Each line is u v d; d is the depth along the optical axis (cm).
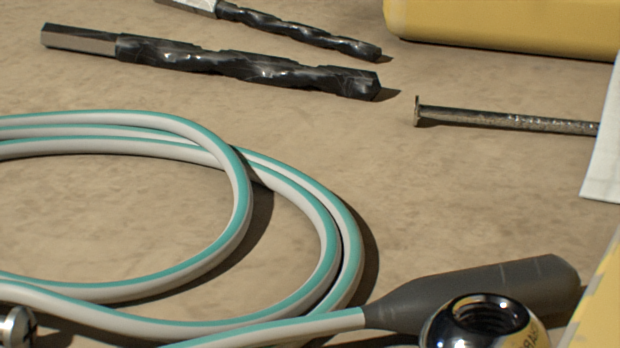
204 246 34.9
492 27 44.7
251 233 35.5
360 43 44.6
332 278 33.3
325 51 45.2
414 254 34.8
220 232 35.5
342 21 47.3
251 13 46.3
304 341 31.2
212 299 32.9
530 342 28.5
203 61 43.0
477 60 44.9
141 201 36.7
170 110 41.3
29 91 42.1
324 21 47.3
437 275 31.8
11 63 43.8
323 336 31.8
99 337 31.5
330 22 47.2
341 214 35.5
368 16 47.7
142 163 38.5
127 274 33.7
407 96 42.5
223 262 34.3
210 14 47.0
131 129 39.1
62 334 31.6
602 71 44.4
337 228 35.1
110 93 42.1
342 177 38.1
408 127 40.7
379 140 40.0
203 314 32.4
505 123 40.4
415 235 35.6
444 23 44.9
